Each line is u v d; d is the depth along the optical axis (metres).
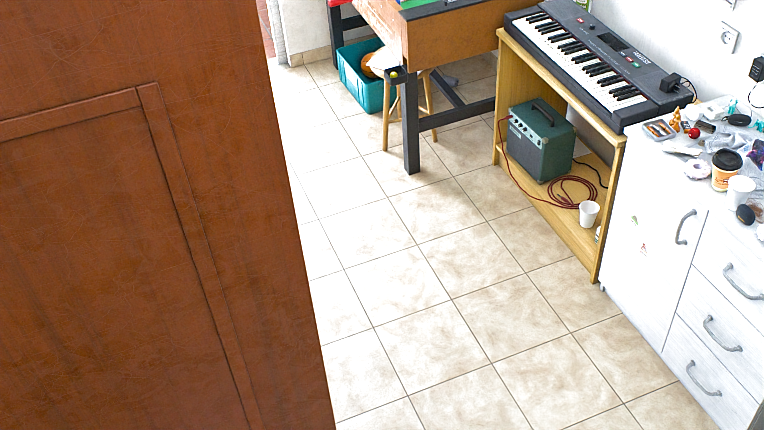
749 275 2.082
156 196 0.848
